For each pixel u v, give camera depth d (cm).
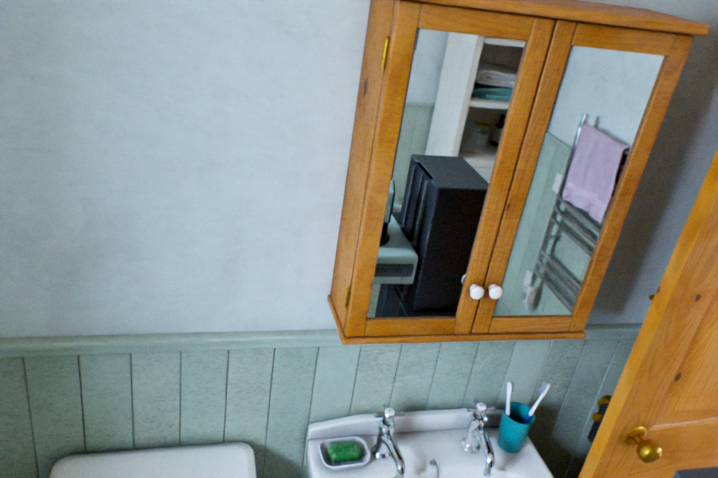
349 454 136.6
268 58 104.1
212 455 136.1
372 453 141.9
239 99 106.3
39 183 105.4
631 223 139.9
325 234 123.0
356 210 110.2
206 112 106.1
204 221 115.6
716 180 110.3
